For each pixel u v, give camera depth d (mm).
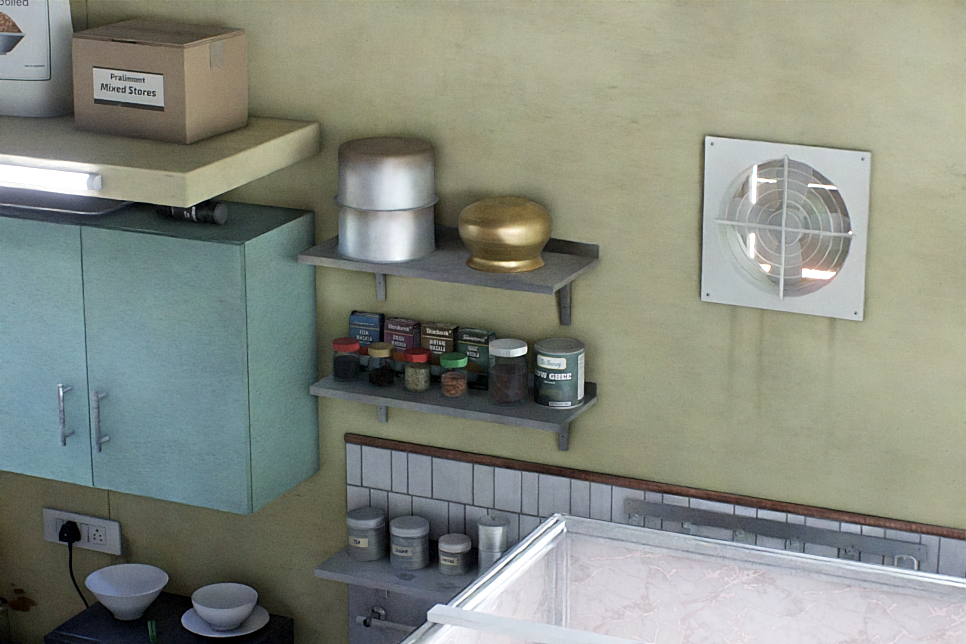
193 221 5038
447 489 5172
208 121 4902
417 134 4980
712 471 4893
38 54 5083
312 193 5129
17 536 5751
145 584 5391
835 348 4703
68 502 5652
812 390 4748
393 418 5192
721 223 4737
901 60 4487
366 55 4982
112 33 4926
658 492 4953
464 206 4977
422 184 4835
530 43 4812
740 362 4800
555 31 4781
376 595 5327
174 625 5293
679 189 4757
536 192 4896
